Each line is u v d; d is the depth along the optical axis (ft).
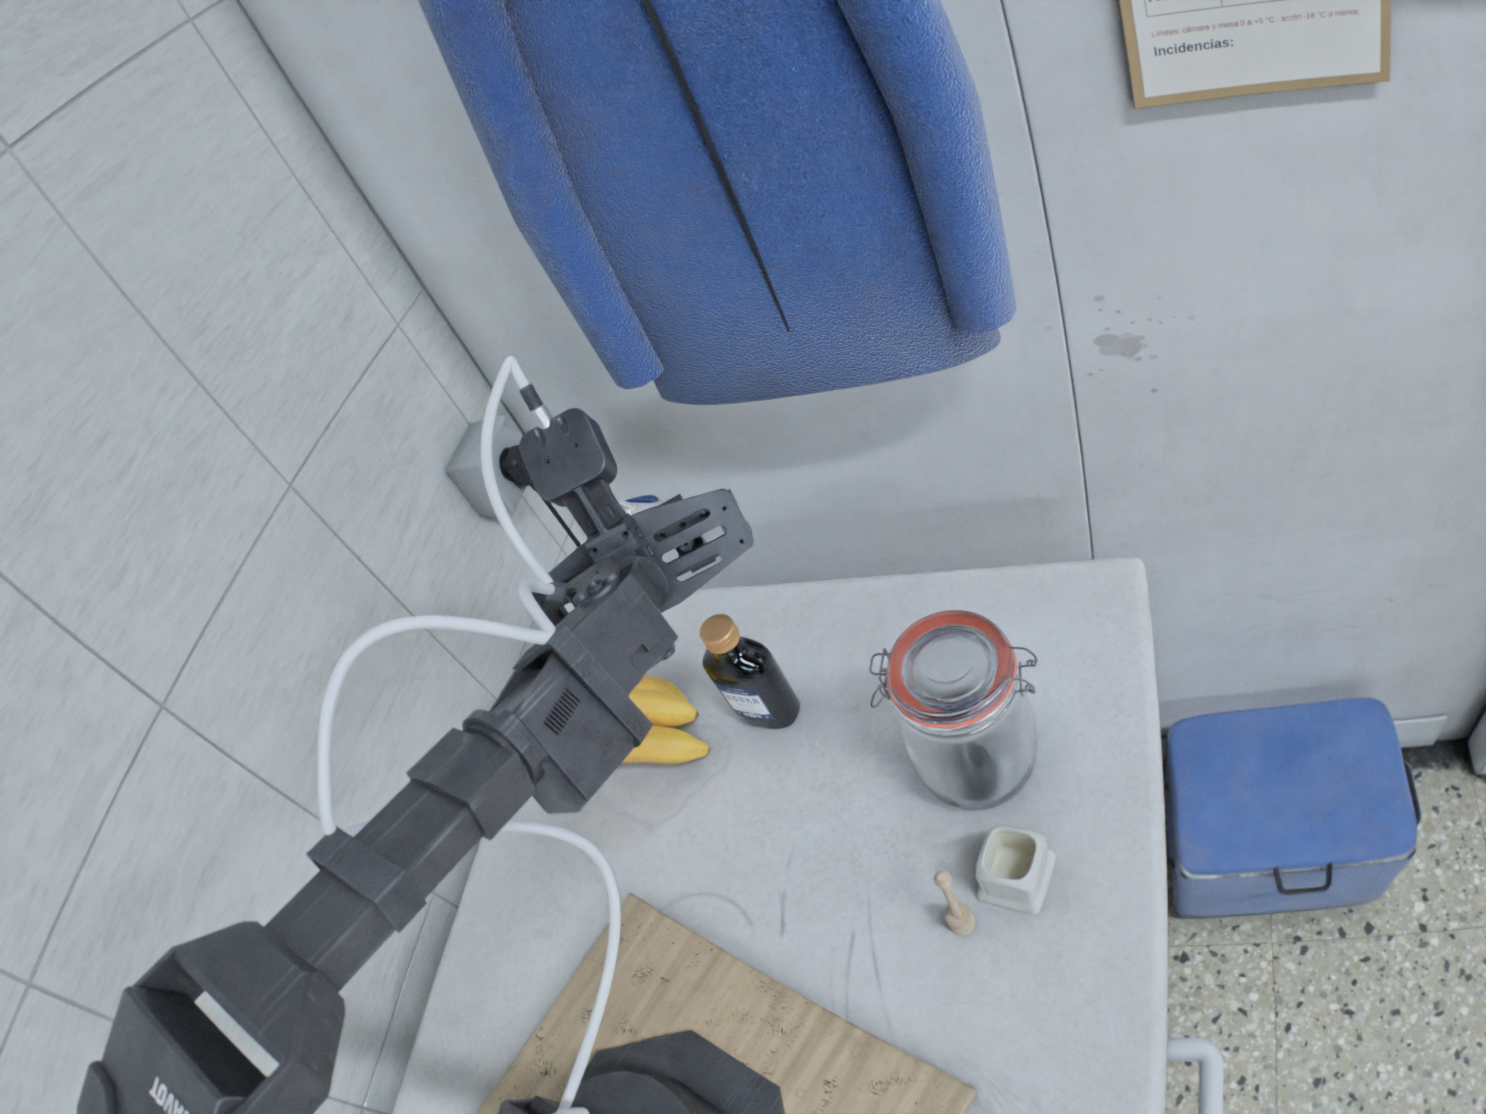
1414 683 3.962
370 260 3.008
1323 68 1.949
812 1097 1.941
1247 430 3.027
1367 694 4.113
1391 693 4.065
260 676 2.474
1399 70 1.907
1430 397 2.690
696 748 2.661
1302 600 3.669
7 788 1.697
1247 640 3.969
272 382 2.588
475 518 3.499
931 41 1.932
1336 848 3.514
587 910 2.559
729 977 2.221
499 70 2.177
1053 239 2.635
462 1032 2.413
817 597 3.034
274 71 2.562
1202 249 2.526
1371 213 2.259
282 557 2.594
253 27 2.466
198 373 2.327
